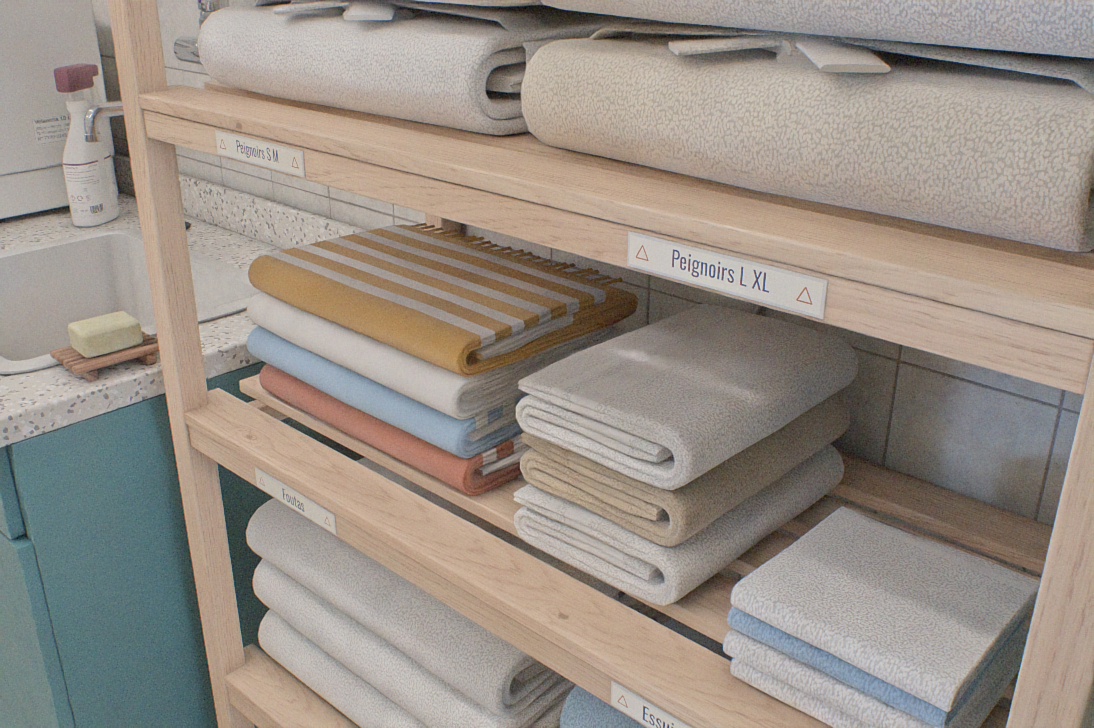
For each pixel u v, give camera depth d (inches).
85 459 46.83
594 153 28.60
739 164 24.70
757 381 33.08
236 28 37.60
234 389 51.65
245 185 67.49
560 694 41.77
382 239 46.82
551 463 34.09
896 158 21.83
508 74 31.65
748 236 22.64
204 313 54.28
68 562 47.60
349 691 46.39
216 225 70.32
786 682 27.77
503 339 37.29
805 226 22.93
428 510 37.66
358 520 37.45
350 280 41.60
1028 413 36.36
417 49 31.59
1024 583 28.28
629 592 33.00
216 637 49.67
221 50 38.12
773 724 27.72
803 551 29.67
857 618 26.87
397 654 43.47
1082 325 18.36
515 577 33.88
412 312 38.18
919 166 21.53
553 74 28.10
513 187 27.16
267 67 36.48
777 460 34.04
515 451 39.48
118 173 78.19
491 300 39.51
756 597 27.79
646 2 25.25
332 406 42.73
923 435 39.43
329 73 34.34
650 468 30.74
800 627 26.89
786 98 23.53
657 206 24.44
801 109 23.25
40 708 51.19
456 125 31.93
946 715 25.28
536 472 34.73
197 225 70.44
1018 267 20.34
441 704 41.29
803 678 27.35
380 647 44.03
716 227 23.15
